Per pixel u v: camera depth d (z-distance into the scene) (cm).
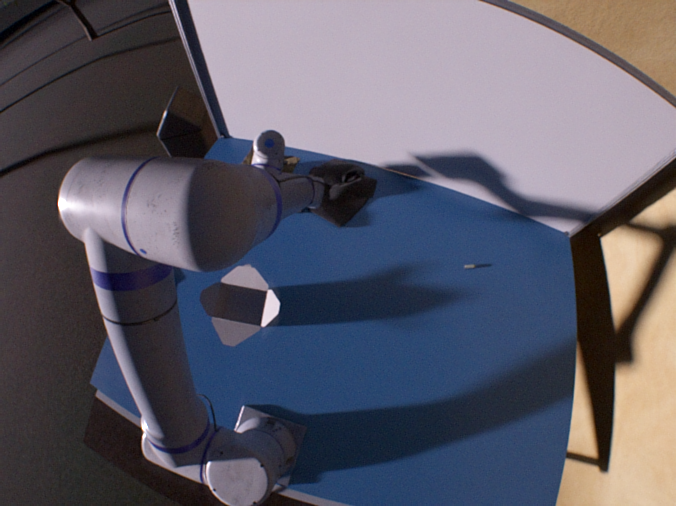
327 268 96.9
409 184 114.1
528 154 82.1
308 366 82.8
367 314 90.5
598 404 87.1
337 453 71.2
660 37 38.0
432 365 83.5
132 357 32.9
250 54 79.7
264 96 97.0
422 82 74.5
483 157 92.4
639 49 45.3
